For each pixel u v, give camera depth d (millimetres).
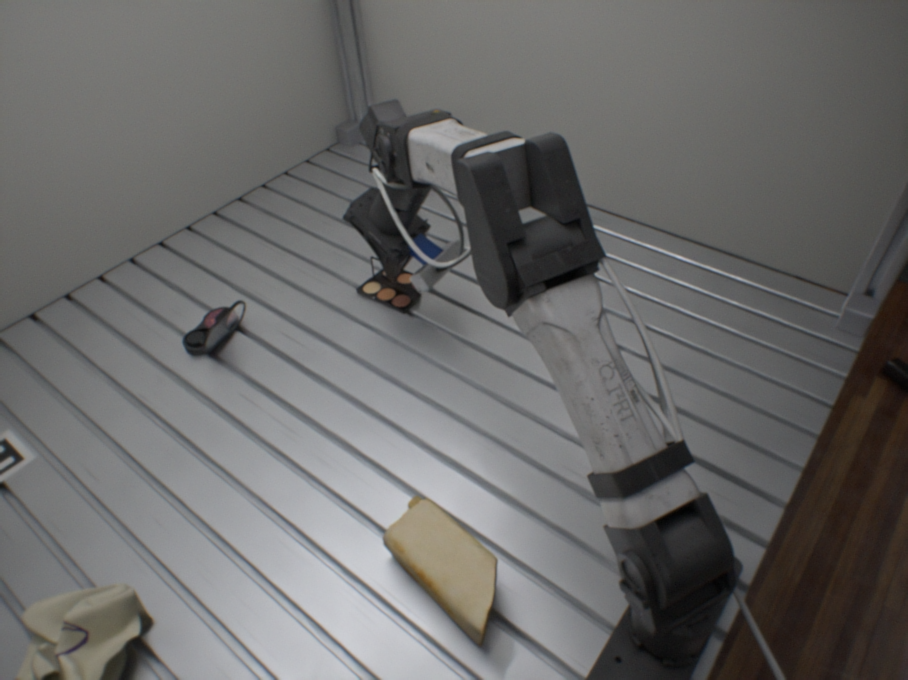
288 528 672
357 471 705
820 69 739
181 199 1047
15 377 837
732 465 687
